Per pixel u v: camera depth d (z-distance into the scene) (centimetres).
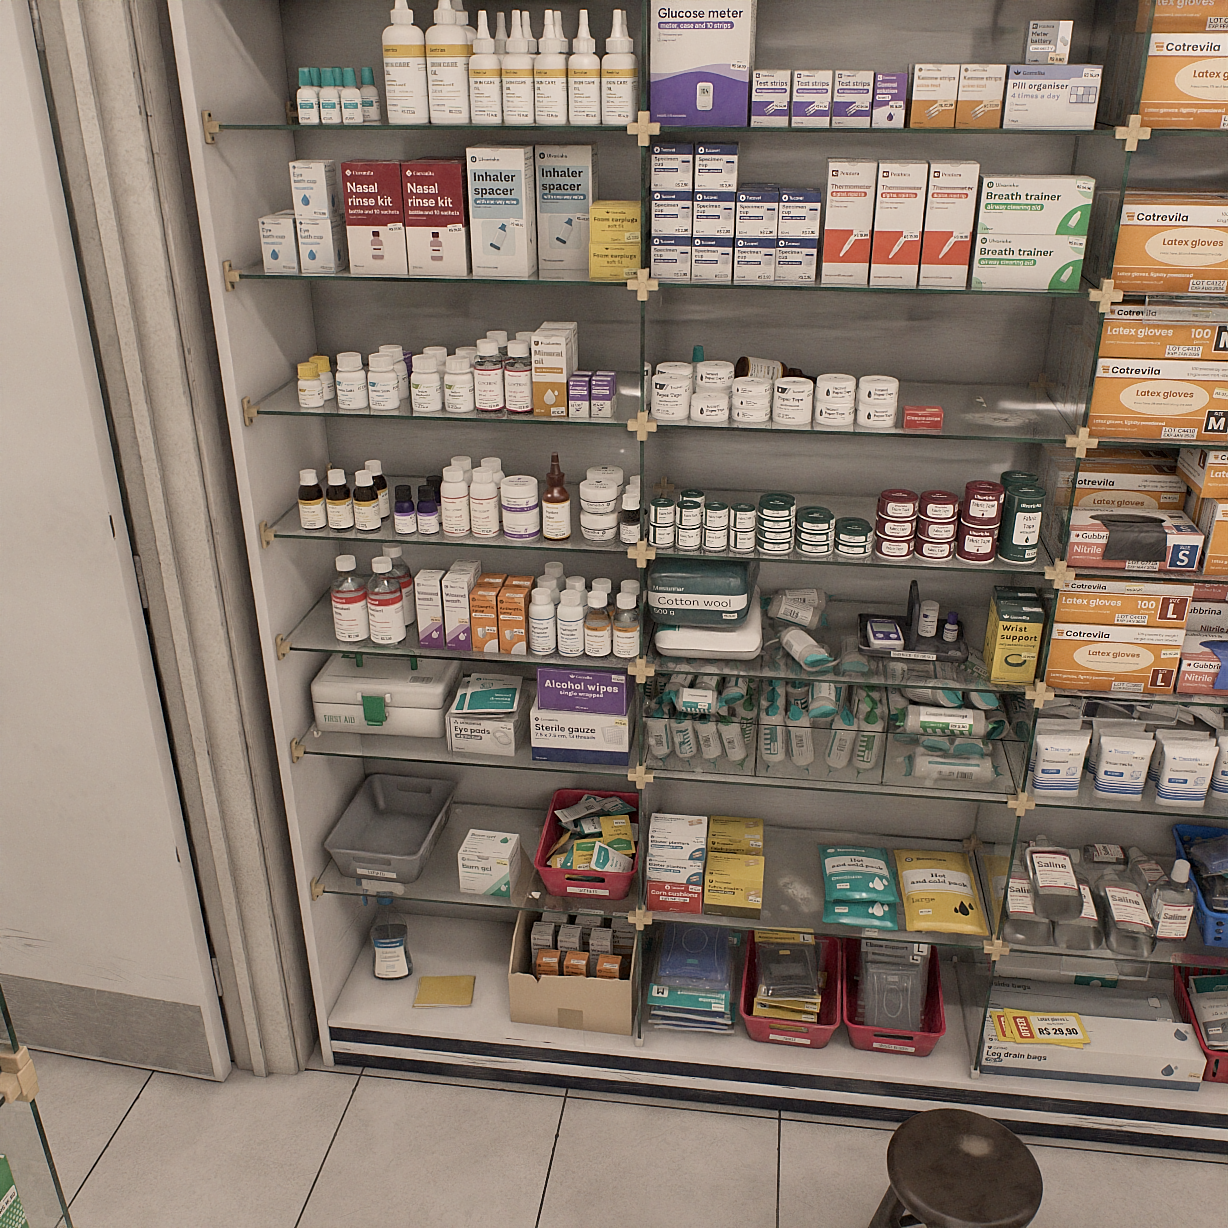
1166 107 148.6
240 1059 233.6
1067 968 230.9
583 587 196.1
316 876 221.0
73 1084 231.4
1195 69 146.4
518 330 201.3
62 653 194.0
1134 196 161.8
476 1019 230.8
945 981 239.9
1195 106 148.1
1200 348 160.5
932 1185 175.9
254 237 180.6
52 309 168.1
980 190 157.3
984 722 195.3
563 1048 225.6
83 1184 210.9
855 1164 214.7
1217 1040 215.7
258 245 182.1
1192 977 231.6
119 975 224.1
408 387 191.1
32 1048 238.6
